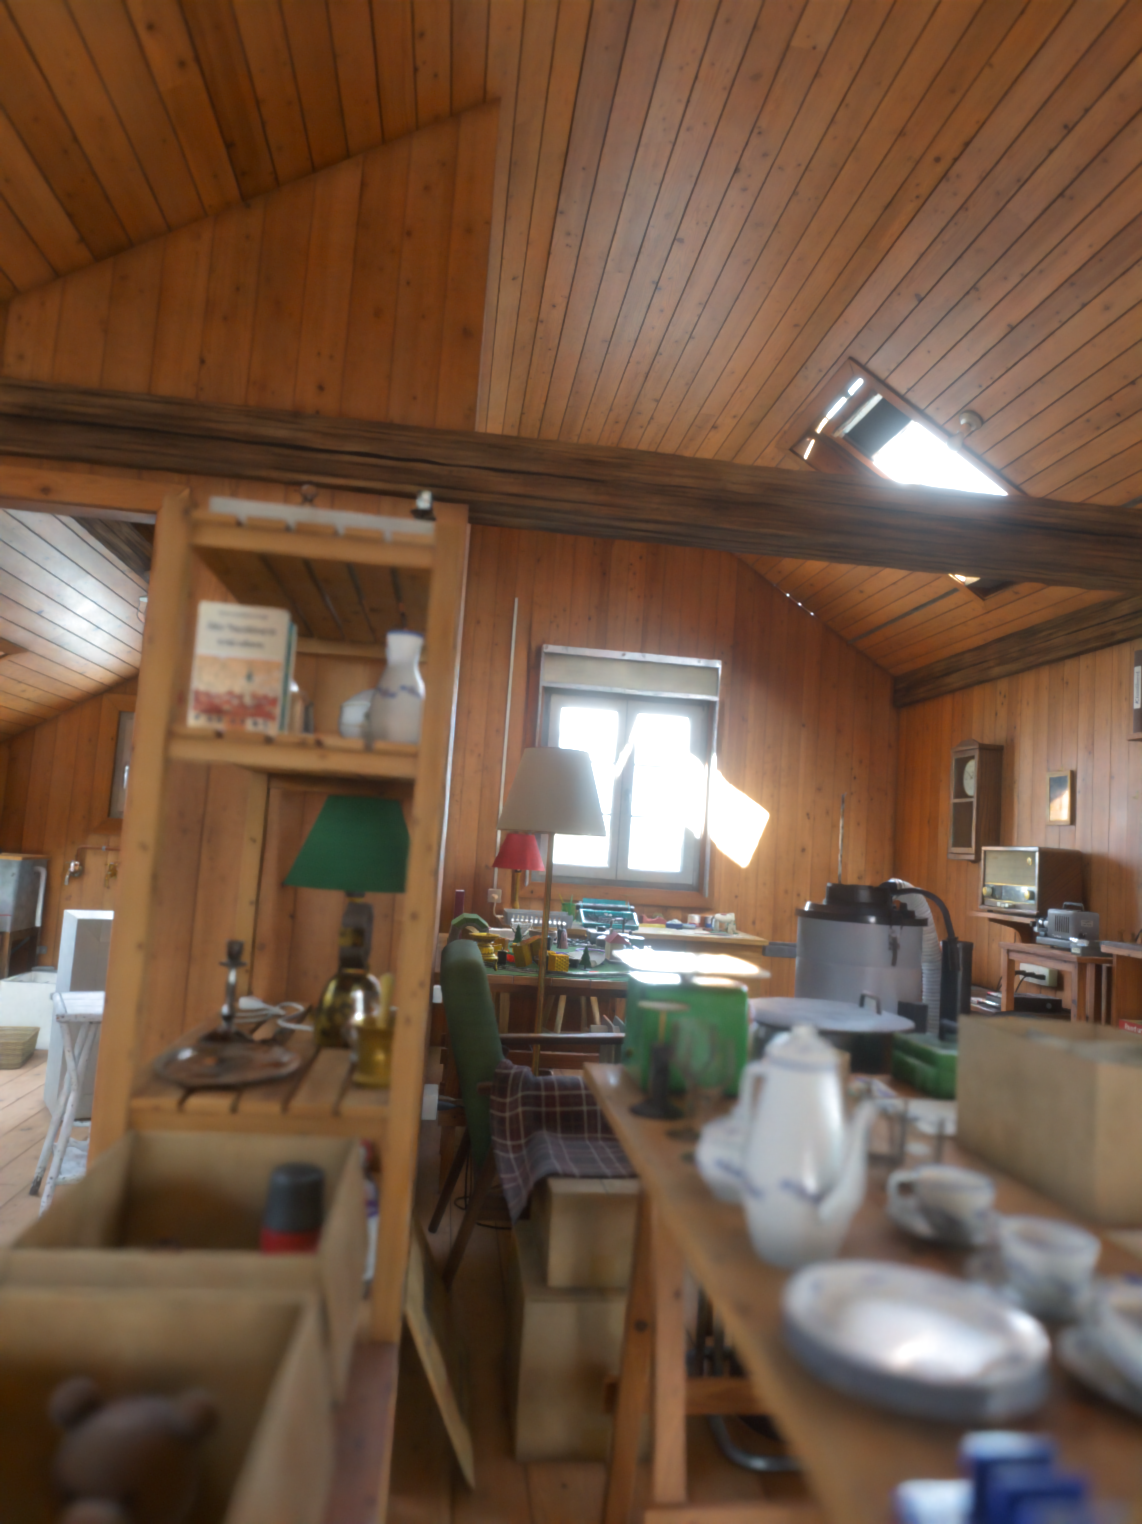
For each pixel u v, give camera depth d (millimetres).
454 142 2563
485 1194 2420
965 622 5096
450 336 2521
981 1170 1382
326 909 2371
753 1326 873
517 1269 2124
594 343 4076
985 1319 834
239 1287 984
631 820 5936
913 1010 2546
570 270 3572
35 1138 3604
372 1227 1669
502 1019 5141
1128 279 2870
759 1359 825
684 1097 1683
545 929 3380
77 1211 1155
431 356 2511
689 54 2574
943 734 5609
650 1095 1558
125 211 2315
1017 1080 1371
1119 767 4103
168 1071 1573
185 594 1501
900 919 2616
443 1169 3345
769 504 2544
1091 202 2741
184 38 1966
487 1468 1883
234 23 1991
